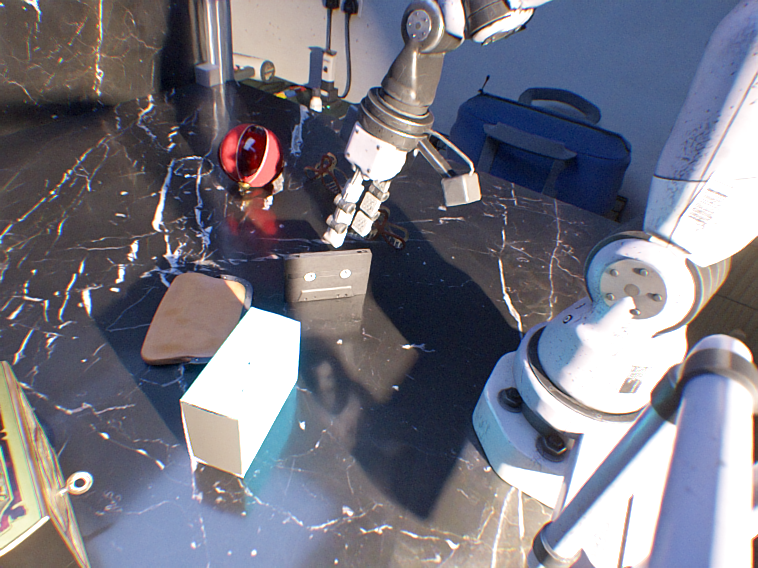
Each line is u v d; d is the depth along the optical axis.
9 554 0.248
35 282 0.545
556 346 0.383
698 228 0.286
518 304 0.628
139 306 0.538
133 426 0.428
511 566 0.381
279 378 0.425
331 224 0.492
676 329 0.322
